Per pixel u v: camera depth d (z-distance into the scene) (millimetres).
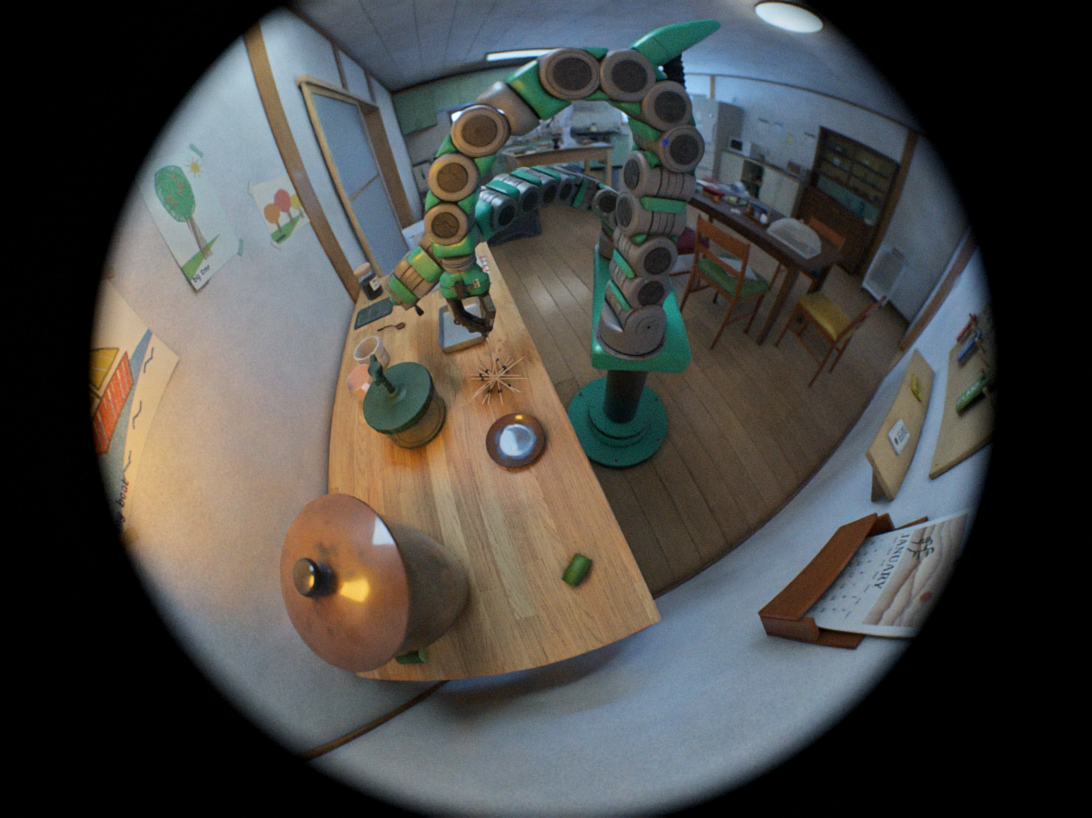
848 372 1411
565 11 1022
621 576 404
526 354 739
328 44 532
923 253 986
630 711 207
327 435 639
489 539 471
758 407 1413
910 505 159
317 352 696
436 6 658
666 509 1180
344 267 976
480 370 724
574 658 546
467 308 888
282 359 517
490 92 231
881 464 274
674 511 1166
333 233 892
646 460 1348
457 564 405
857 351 1509
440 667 306
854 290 2035
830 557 233
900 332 1529
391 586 215
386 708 250
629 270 508
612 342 655
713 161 3503
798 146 2177
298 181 597
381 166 2236
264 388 428
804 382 1449
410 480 556
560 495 513
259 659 114
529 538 468
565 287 2271
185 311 206
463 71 2830
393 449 607
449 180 310
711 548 1016
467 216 366
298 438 508
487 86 3070
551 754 138
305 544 228
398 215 2771
